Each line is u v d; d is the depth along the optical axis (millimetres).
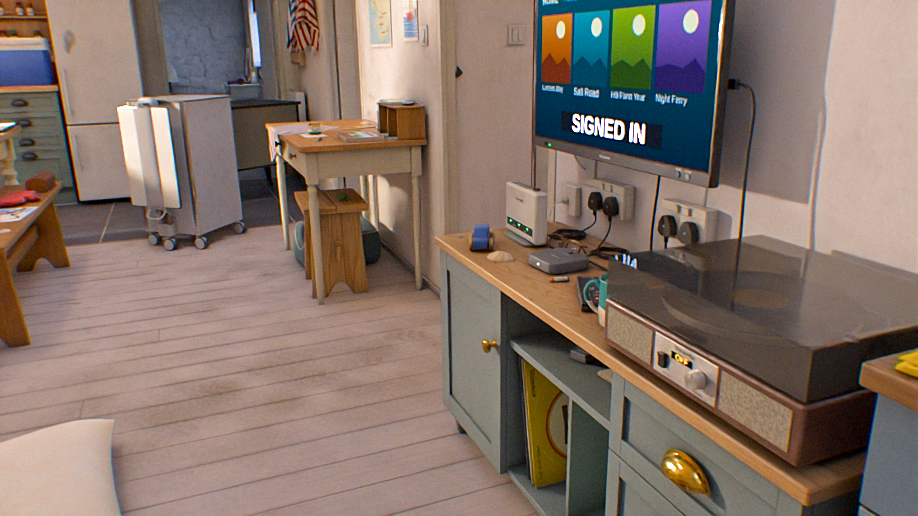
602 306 1278
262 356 2641
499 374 1659
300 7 5027
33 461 1669
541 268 1624
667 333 1033
